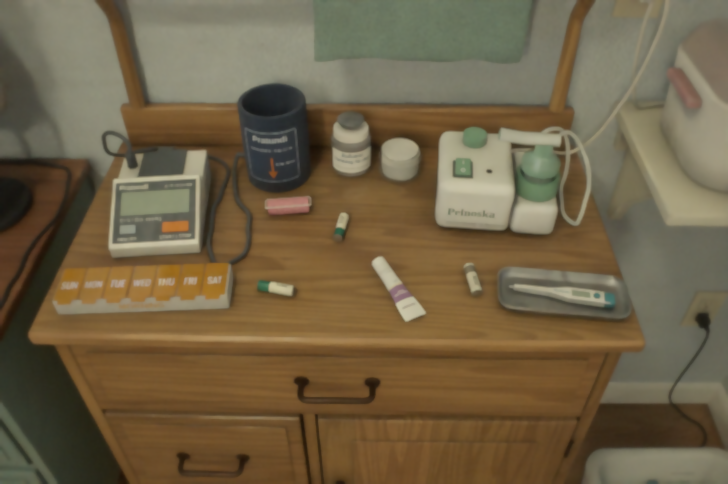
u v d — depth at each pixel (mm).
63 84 1065
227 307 844
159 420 968
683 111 913
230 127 1079
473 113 1053
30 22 990
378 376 876
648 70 1031
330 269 896
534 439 986
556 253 919
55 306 825
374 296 861
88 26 994
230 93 1073
